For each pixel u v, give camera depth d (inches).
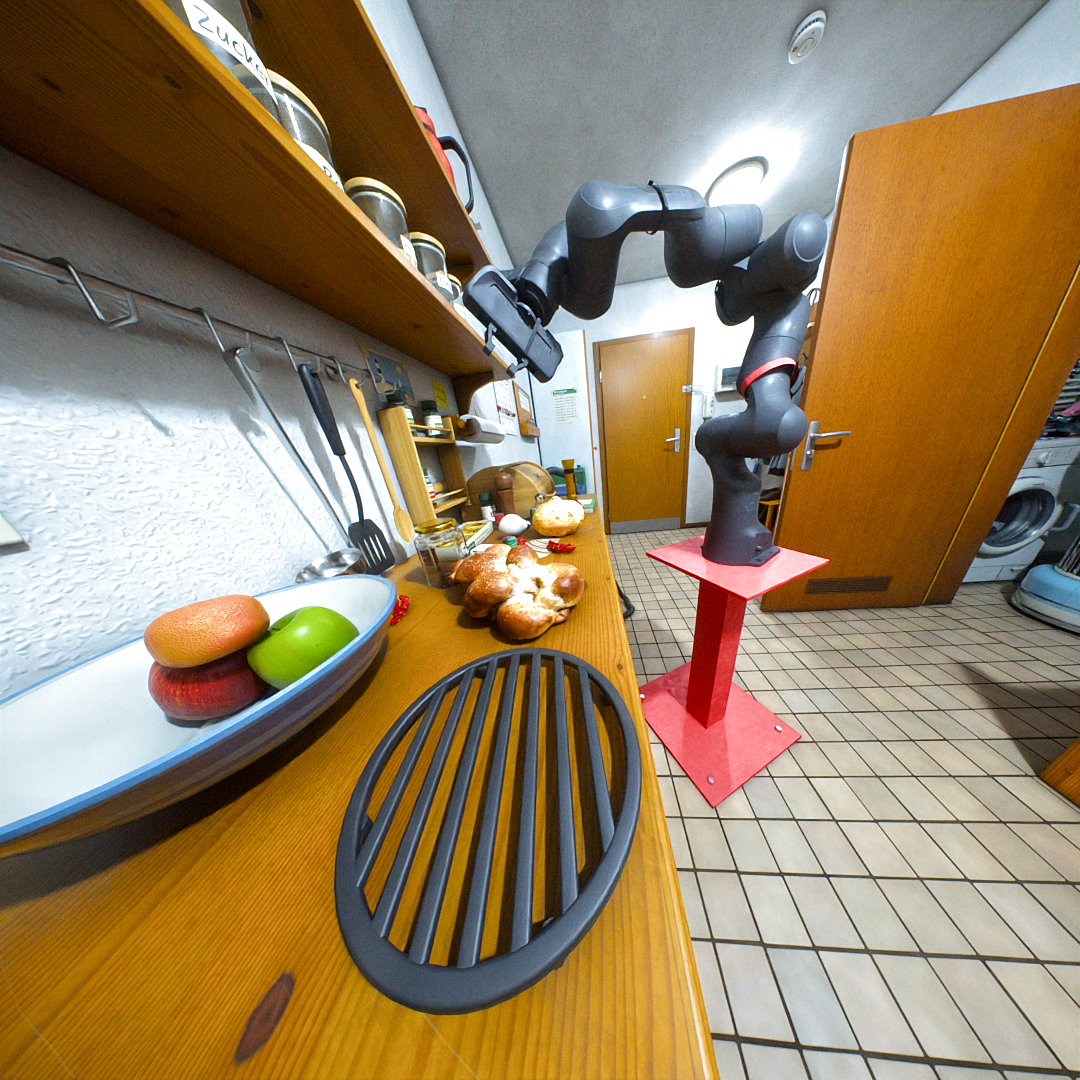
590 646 10.38
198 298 11.35
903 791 28.43
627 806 5.03
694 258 18.71
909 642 47.25
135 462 9.47
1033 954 18.71
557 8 31.08
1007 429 42.16
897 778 29.56
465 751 6.41
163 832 5.93
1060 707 33.92
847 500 48.84
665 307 92.49
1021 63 36.36
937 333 38.05
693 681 37.53
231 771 5.63
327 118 15.59
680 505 119.01
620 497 119.87
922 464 44.99
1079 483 50.25
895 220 34.09
